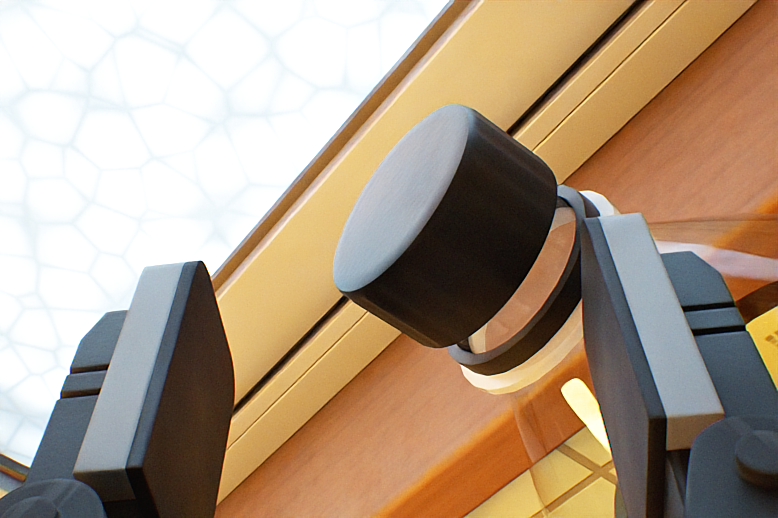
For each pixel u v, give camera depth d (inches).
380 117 12.68
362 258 5.30
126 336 4.32
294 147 13.54
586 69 11.63
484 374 5.54
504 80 12.27
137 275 15.02
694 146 10.60
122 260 14.86
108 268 14.96
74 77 13.05
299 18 12.41
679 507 3.46
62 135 13.59
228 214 14.26
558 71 12.17
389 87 12.71
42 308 15.50
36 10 12.51
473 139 5.01
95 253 14.80
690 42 11.36
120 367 4.15
